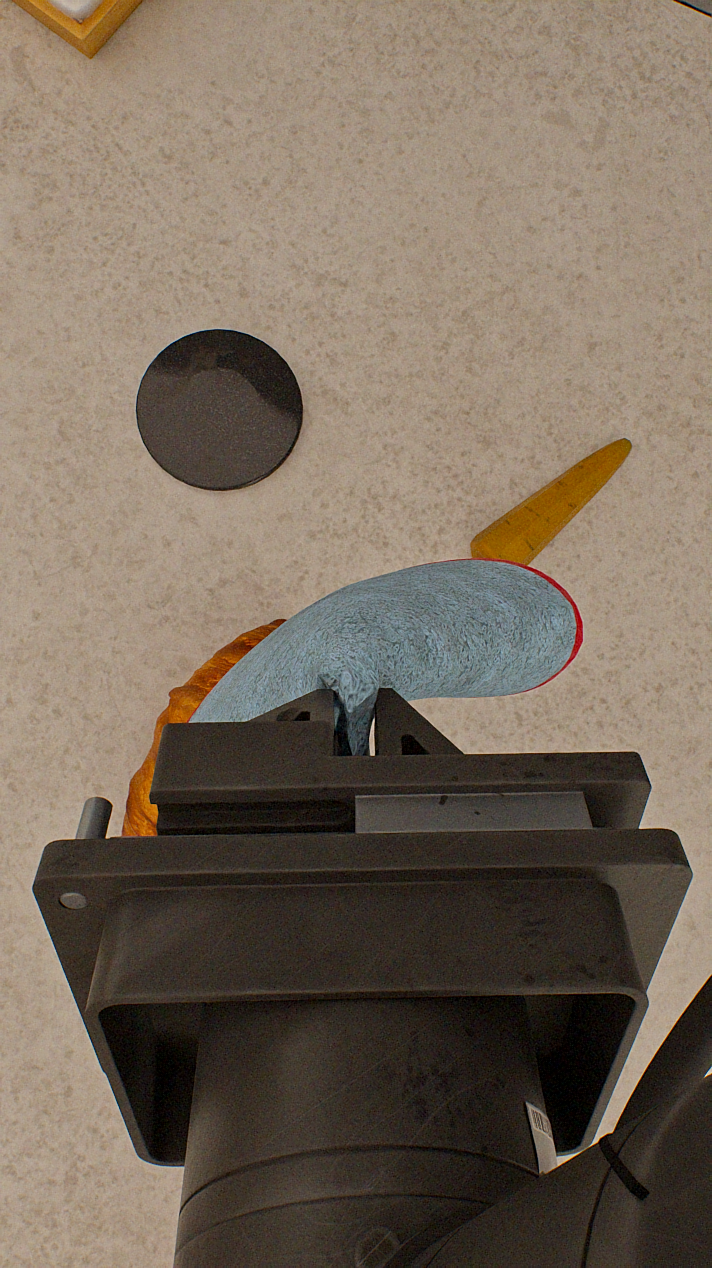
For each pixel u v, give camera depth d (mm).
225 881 141
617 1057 143
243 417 515
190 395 515
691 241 557
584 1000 160
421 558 525
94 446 520
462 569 303
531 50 563
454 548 527
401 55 558
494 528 503
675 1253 59
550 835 145
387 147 551
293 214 542
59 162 537
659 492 539
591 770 155
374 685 202
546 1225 69
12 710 502
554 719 520
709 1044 116
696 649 530
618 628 528
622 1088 501
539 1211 73
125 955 132
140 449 522
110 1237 477
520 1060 135
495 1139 120
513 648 269
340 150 549
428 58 558
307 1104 120
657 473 540
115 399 524
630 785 154
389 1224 108
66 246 532
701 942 512
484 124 556
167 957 132
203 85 547
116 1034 141
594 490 518
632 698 524
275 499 524
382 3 560
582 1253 62
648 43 569
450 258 546
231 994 127
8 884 492
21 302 526
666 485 539
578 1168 74
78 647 508
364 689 201
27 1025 485
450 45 560
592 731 521
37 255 530
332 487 526
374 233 544
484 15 564
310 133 549
